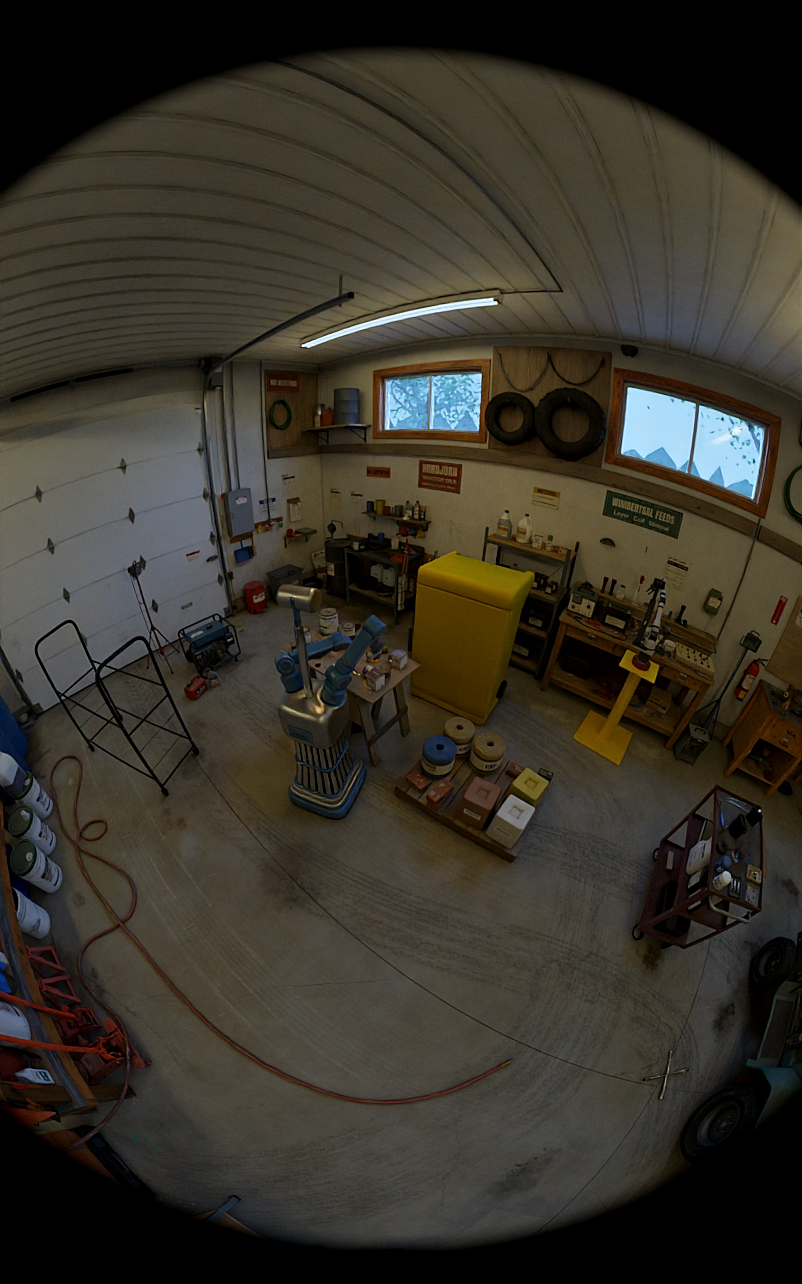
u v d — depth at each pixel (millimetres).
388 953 1447
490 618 2495
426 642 2977
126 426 2485
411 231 901
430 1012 1132
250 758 2633
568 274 1066
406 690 3432
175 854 1818
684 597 2521
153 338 1751
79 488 2373
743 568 1975
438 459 3684
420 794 2292
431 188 523
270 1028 979
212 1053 752
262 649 3995
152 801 2141
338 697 1832
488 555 3857
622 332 1626
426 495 4028
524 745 2811
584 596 2867
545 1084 631
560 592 3005
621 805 2197
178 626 4069
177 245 656
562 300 1444
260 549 4746
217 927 1455
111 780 2216
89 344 1297
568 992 1116
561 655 3608
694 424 1812
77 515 2477
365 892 1779
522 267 1135
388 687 2330
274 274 1280
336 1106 604
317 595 1573
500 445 3128
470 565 2782
